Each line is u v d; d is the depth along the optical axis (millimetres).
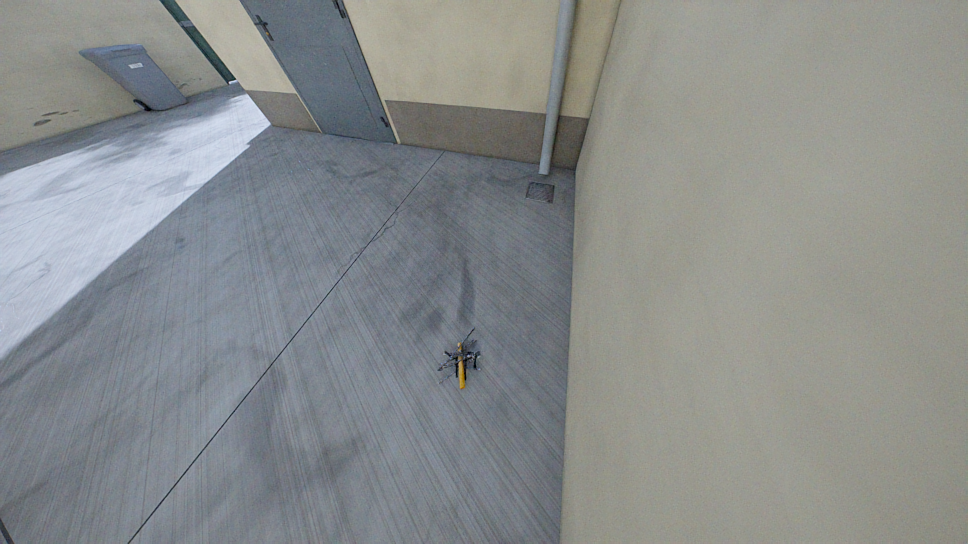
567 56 1138
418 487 597
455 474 614
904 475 95
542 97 1403
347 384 774
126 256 1197
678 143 348
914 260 105
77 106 2705
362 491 591
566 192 1524
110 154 2153
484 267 1122
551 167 1744
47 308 974
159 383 769
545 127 1452
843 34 150
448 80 1508
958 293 91
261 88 2126
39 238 1309
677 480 224
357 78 1699
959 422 85
